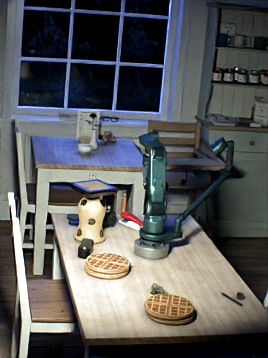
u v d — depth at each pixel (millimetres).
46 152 4444
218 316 2490
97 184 3057
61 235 3111
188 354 2386
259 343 2426
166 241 3028
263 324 2454
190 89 5314
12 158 5209
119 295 2588
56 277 3391
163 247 2958
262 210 5344
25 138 5129
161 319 2396
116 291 2618
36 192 4282
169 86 5389
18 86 5166
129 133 5326
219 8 4937
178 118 5335
